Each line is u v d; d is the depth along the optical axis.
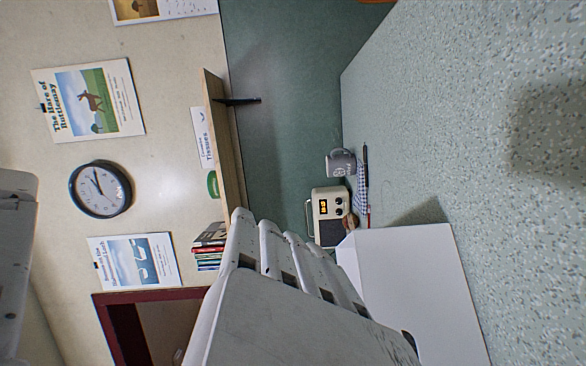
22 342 1.176
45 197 1.116
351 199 0.929
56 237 1.167
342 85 0.914
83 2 0.914
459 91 0.255
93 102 0.997
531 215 0.185
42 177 1.093
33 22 0.936
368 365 0.072
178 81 0.974
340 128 1.001
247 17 0.911
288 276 0.104
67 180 1.093
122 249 1.164
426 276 0.274
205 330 0.062
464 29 0.240
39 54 0.964
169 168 1.065
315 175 1.054
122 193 1.052
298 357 0.061
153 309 2.141
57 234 1.162
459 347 0.248
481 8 0.216
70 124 1.023
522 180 0.190
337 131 1.005
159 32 0.932
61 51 0.959
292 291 0.080
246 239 0.111
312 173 1.052
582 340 0.157
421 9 0.316
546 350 0.182
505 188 0.207
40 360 1.245
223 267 0.091
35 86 0.989
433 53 0.297
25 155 1.069
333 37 0.919
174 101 0.994
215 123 0.849
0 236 0.058
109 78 0.971
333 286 0.125
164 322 2.279
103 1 0.912
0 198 0.073
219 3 0.902
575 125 0.150
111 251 1.169
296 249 0.140
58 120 1.021
